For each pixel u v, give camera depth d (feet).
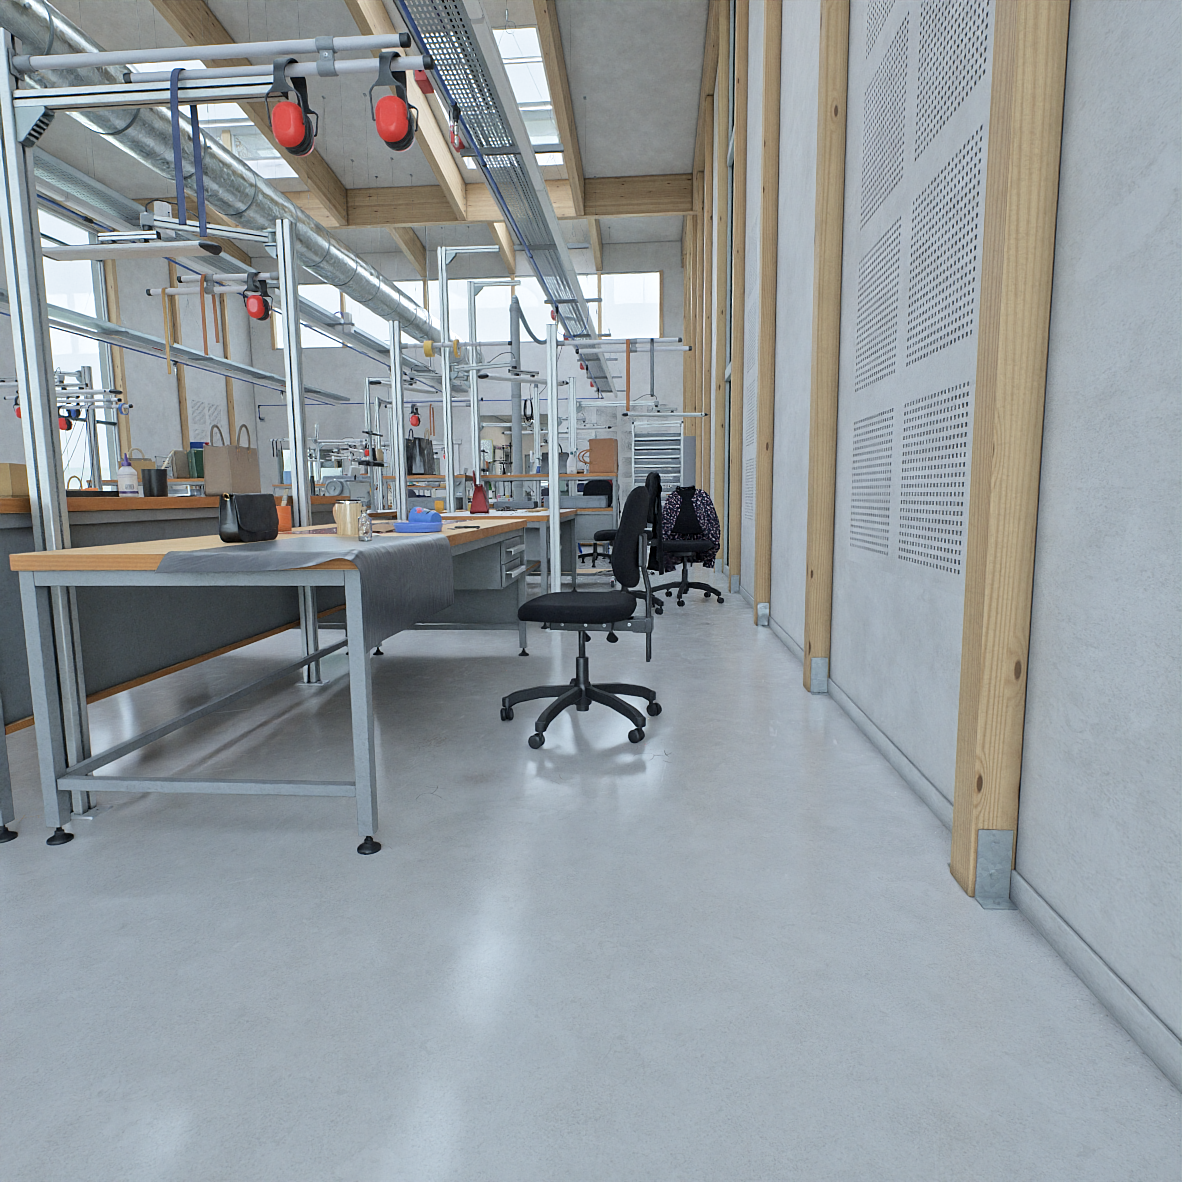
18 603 6.723
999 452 5.047
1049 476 4.934
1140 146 4.014
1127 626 4.125
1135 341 4.056
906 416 7.706
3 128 6.301
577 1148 3.400
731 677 12.048
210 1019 4.268
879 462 8.622
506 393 58.605
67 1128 3.538
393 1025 4.203
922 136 7.248
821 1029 4.135
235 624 10.225
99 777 6.437
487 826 6.719
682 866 5.960
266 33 30.738
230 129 42.736
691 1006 4.332
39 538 6.686
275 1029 4.182
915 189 7.441
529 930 5.106
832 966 4.683
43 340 6.590
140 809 7.170
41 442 6.571
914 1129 3.481
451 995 4.451
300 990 4.511
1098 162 4.391
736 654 13.760
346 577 5.955
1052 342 4.897
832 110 10.074
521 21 30.094
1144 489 3.982
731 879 5.751
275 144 35.115
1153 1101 3.625
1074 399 4.642
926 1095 3.676
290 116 5.983
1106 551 4.316
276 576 6.001
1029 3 4.696
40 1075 3.866
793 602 13.869
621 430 58.244
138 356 46.706
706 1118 3.555
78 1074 3.870
